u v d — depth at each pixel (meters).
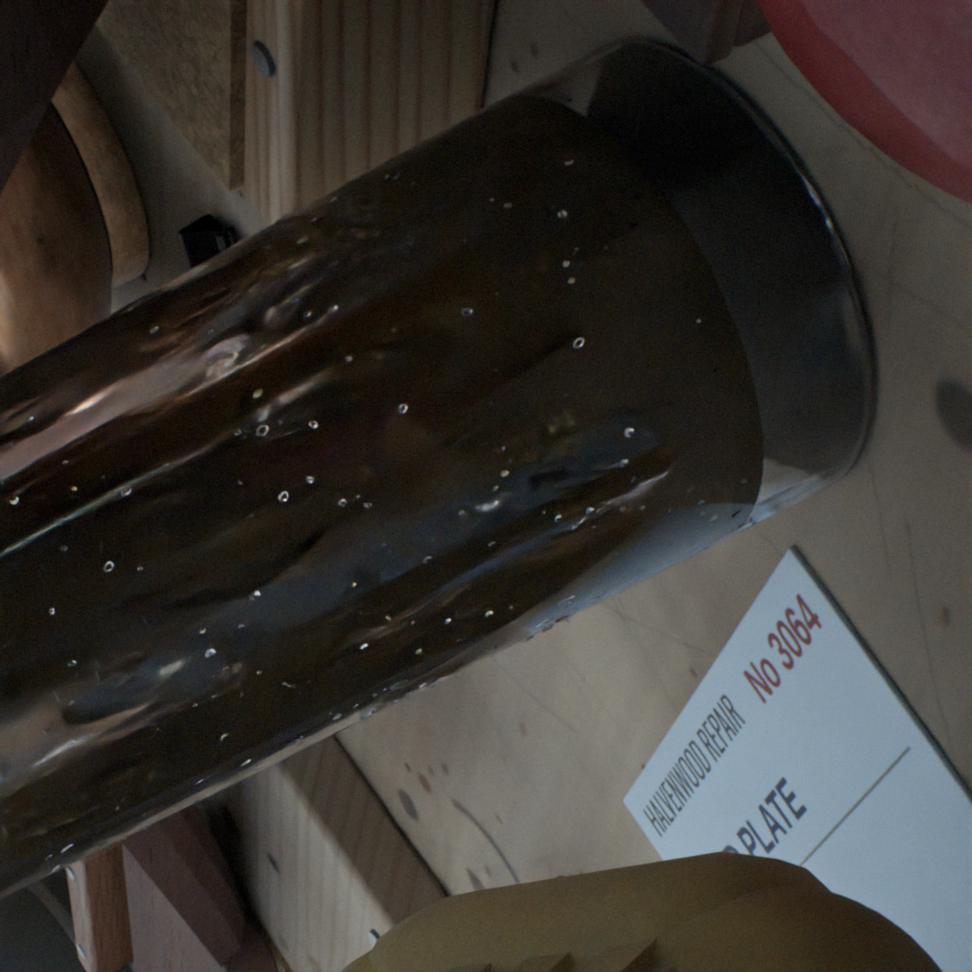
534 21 0.371
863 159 0.313
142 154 0.559
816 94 0.315
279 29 0.355
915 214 0.309
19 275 0.538
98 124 0.563
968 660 0.352
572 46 0.365
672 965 0.109
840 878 0.423
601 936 0.113
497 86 0.392
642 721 0.469
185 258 0.569
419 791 0.612
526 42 0.376
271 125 0.375
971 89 0.178
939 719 0.368
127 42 0.403
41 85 0.372
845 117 0.199
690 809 0.466
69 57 0.374
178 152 0.537
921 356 0.324
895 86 0.184
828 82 0.194
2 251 0.535
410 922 0.125
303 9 0.351
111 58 0.545
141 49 0.399
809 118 0.319
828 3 0.184
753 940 0.107
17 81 0.367
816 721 0.402
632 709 0.470
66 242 0.546
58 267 0.545
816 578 0.380
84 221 0.553
